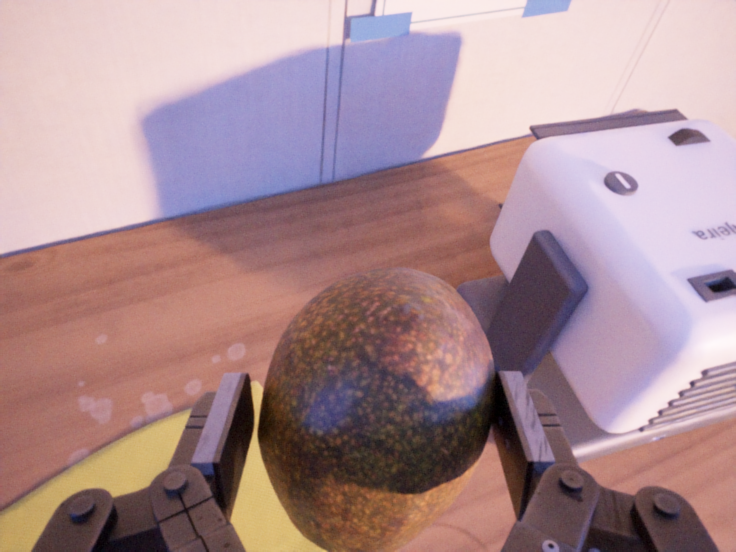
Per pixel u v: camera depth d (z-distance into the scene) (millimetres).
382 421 143
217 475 137
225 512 143
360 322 149
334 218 432
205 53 340
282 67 369
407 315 150
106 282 371
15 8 282
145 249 392
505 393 156
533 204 295
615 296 247
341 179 470
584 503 123
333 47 375
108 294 365
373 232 426
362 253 411
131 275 377
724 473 331
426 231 433
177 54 333
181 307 364
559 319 273
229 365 341
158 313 360
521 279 296
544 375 335
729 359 232
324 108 408
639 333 237
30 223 373
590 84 522
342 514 155
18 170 343
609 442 314
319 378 147
